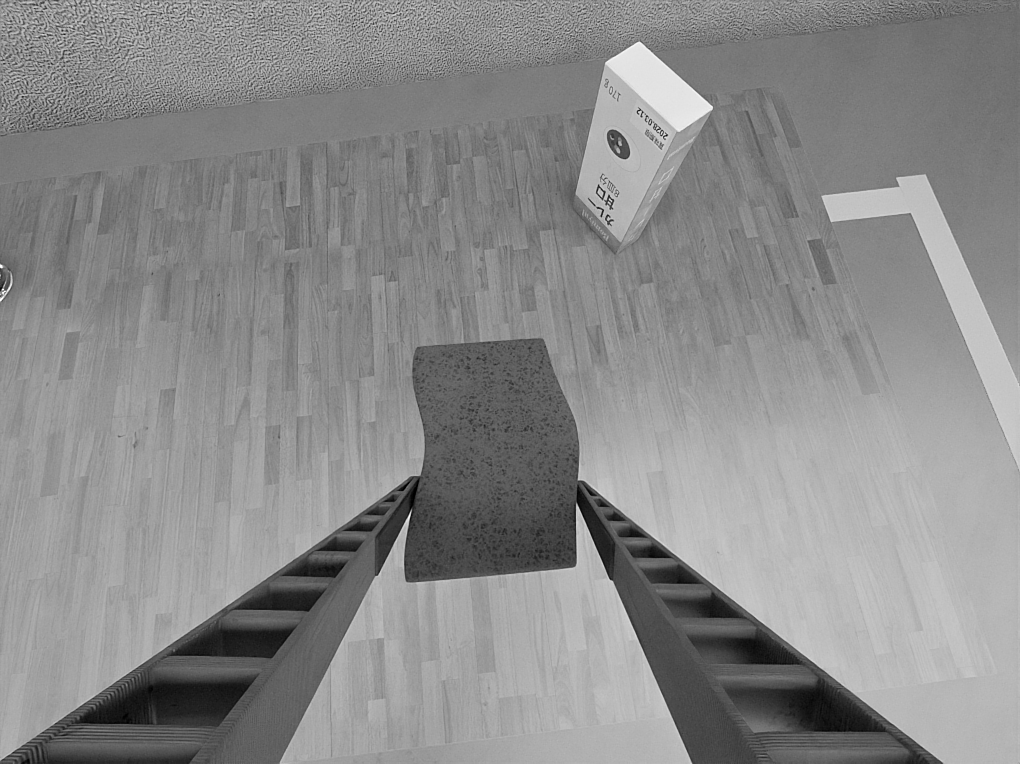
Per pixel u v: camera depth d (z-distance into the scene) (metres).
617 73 0.247
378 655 0.308
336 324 0.378
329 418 0.355
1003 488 0.324
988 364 0.350
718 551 0.318
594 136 0.302
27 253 0.409
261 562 0.327
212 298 0.389
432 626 0.312
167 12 0.400
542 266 0.386
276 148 0.431
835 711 0.055
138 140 0.442
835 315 0.364
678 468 0.335
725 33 0.507
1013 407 0.340
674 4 0.463
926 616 0.302
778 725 0.058
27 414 0.365
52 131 0.449
